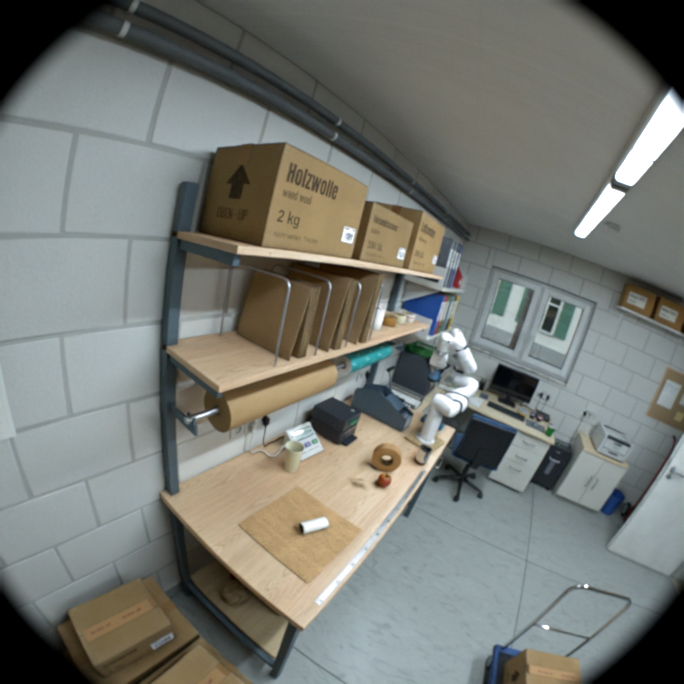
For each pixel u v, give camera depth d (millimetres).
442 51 622
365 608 1558
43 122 403
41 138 416
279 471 1403
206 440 1227
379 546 2071
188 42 559
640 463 2621
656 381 2482
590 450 2619
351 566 991
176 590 1329
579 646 991
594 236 1834
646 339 2515
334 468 1520
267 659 1042
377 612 1540
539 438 2700
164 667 729
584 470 2674
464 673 1160
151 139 633
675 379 2339
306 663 1160
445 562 1993
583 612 1505
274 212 712
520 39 466
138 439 934
